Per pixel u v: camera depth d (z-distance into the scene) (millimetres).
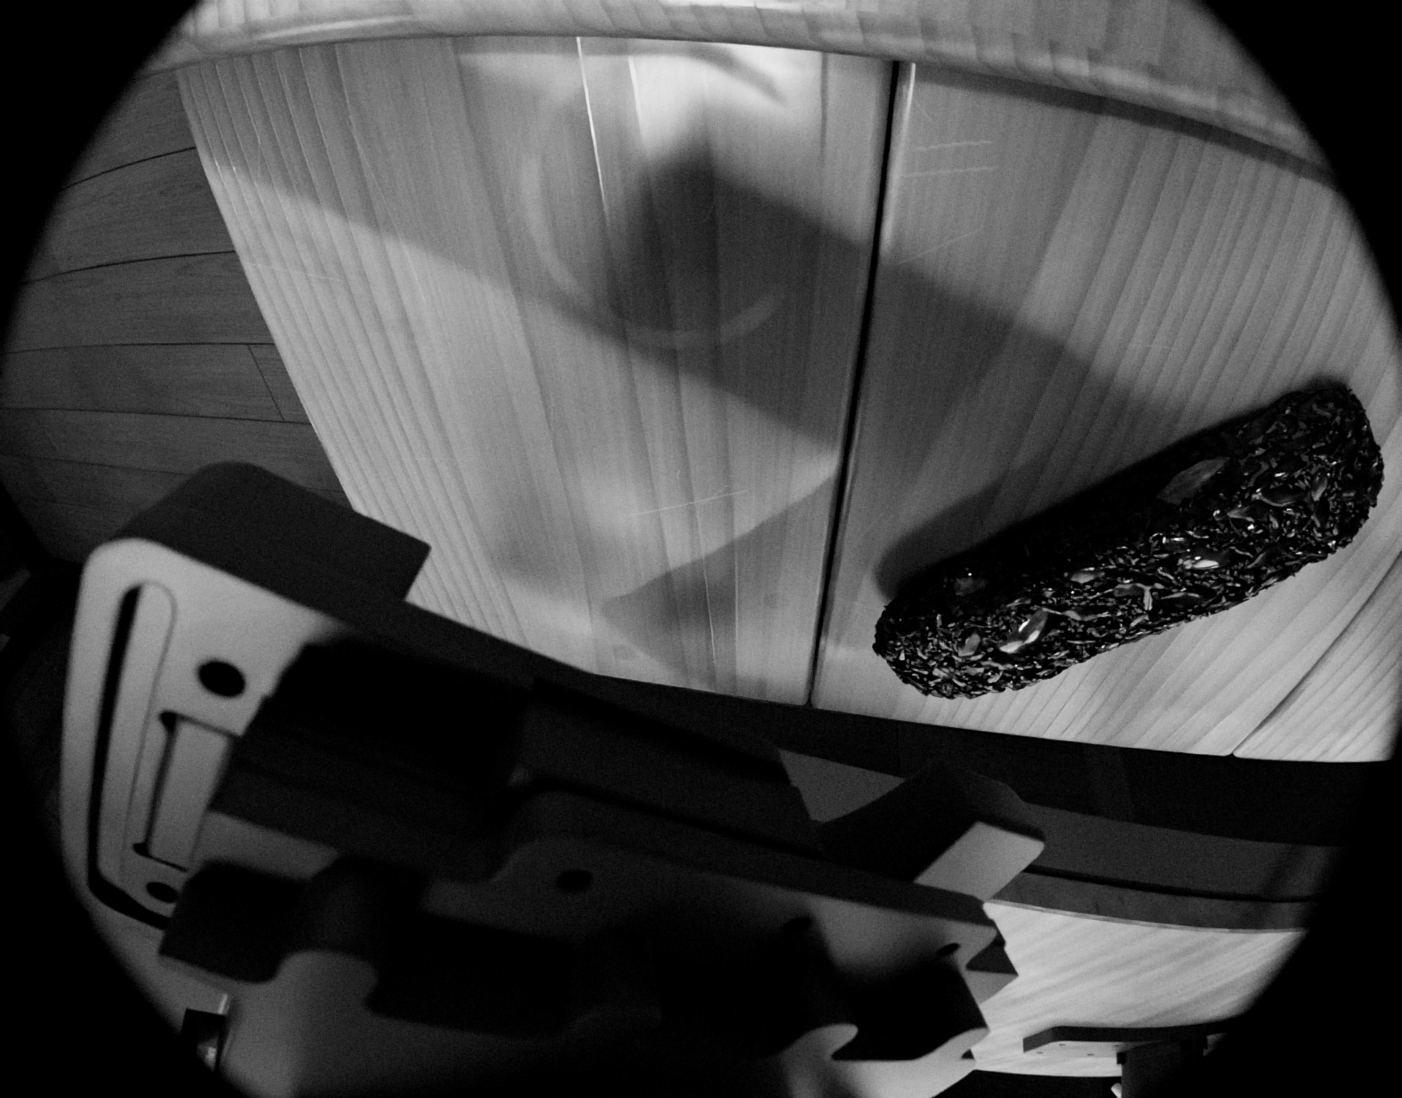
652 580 203
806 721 1449
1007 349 130
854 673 214
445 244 139
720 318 139
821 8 76
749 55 104
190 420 1309
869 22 77
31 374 1323
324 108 122
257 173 134
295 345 167
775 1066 50
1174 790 1266
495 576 218
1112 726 207
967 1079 922
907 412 145
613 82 111
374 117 122
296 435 1272
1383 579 146
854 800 257
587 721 51
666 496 177
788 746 1404
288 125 125
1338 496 113
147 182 929
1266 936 226
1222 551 125
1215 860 249
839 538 176
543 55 110
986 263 120
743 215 123
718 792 53
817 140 112
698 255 131
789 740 1415
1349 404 109
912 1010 60
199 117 126
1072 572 140
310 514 50
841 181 116
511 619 233
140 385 1267
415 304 151
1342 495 113
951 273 123
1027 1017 356
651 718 54
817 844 55
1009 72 79
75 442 1464
